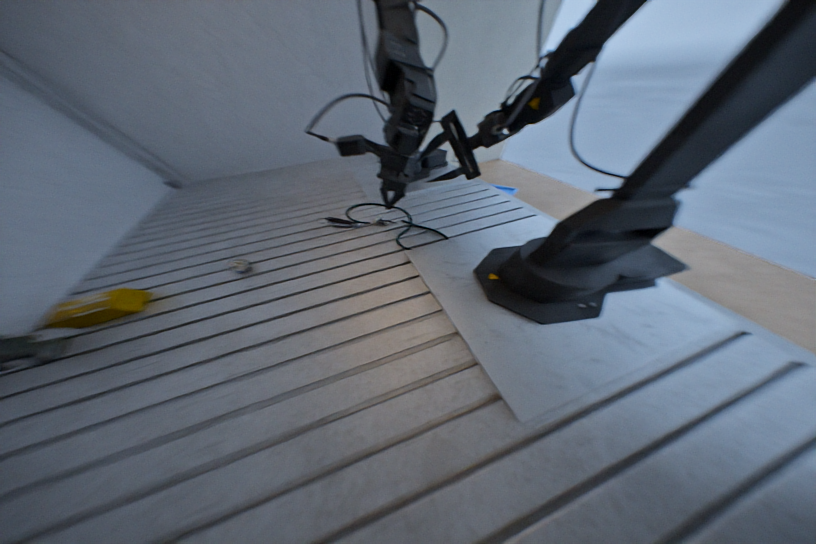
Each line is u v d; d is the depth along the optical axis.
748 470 0.166
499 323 0.261
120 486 0.185
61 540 0.165
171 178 0.720
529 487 0.168
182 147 0.669
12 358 0.253
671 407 0.198
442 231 0.432
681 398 0.203
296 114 0.688
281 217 0.525
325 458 0.189
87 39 0.447
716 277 1.154
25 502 0.182
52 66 0.462
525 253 0.251
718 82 0.102
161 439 0.216
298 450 0.195
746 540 0.143
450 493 0.169
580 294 0.229
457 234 0.423
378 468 0.182
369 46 0.599
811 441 0.180
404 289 0.327
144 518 0.170
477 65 1.701
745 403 0.197
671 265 0.251
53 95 0.481
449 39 1.497
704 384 0.210
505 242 0.374
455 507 0.163
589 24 0.168
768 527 0.147
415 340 0.265
